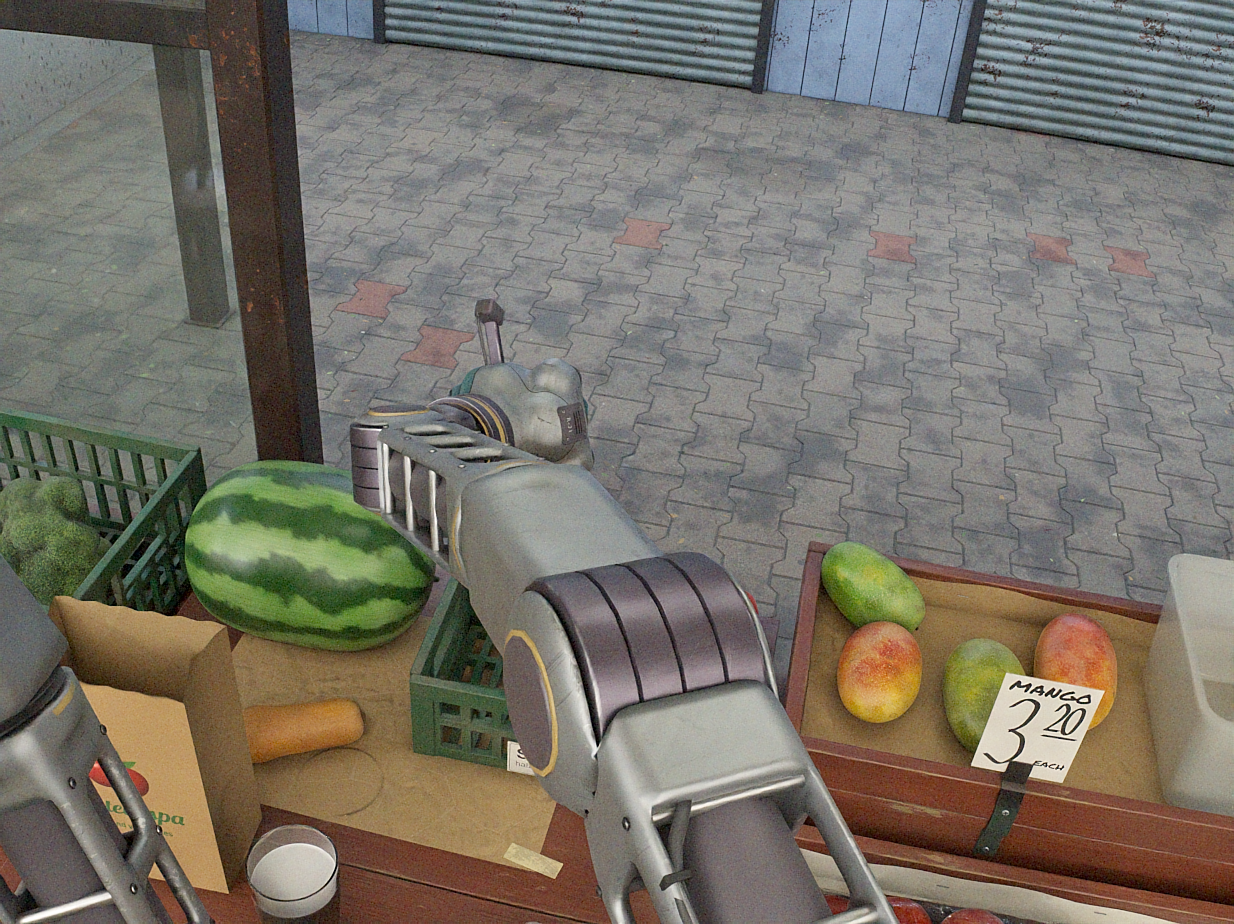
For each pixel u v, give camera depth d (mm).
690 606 562
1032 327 3874
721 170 4692
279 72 1290
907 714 1254
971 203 4601
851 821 1209
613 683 533
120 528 1569
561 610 554
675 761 514
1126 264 4280
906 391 3530
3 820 579
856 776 1155
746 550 2937
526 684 565
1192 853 1118
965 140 5112
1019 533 3046
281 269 1400
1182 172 5013
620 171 4632
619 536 641
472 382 1108
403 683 1357
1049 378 3635
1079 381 3633
